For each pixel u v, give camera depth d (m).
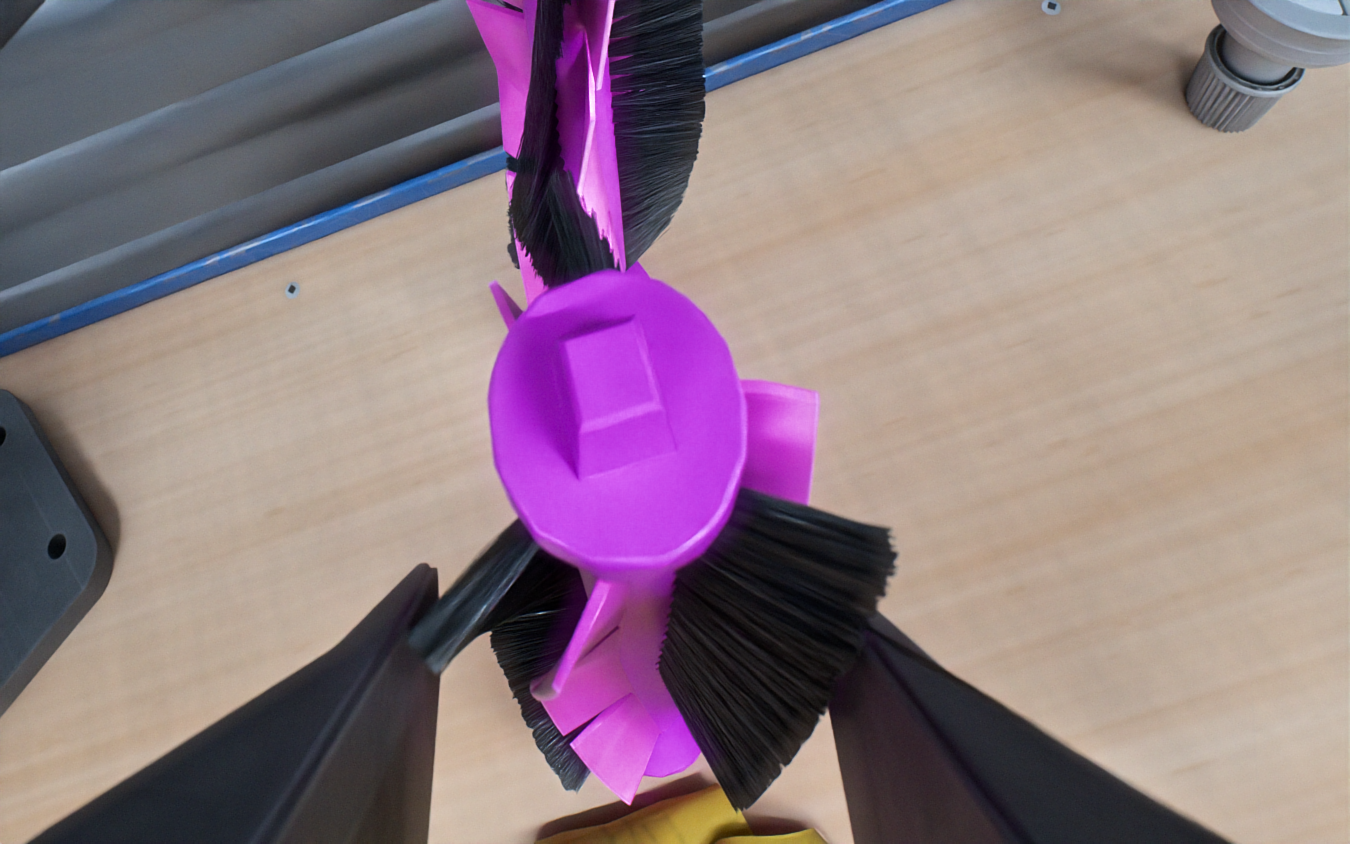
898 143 0.287
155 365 0.313
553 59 0.149
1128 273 0.255
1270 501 0.224
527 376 0.094
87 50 0.392
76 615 0.276
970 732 0.083
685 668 0.135
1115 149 0.271
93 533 0.280
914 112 0.291
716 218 0.290
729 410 0.088
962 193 0.275
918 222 0.275
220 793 0.079
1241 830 0.199
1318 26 0.220
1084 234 0.262
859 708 0.103
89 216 0.469
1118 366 0.245
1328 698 0.205
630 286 0.096
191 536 0.283
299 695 0.095
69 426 0.310
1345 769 0.199
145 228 0.485
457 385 0.285
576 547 0.086
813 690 0.106
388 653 0.104
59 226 0.469
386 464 0.279
